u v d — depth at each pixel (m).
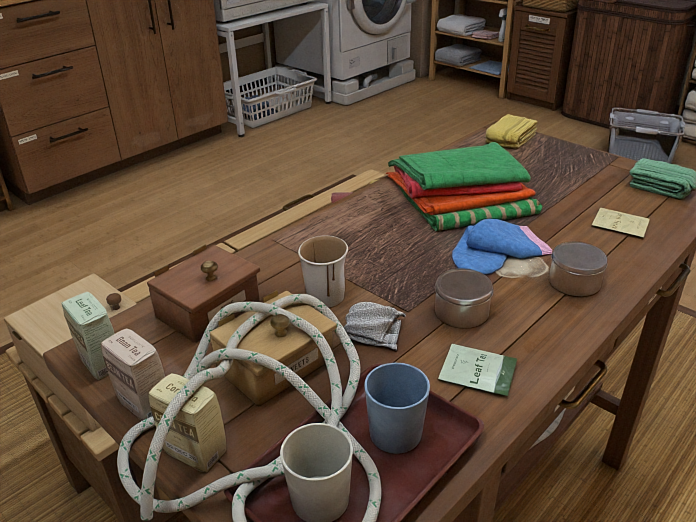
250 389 0.703
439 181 1.021
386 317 0.797
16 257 2.346
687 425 1.593
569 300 0.855
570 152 1.252
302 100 3.518
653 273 0.902
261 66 3.868
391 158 2.987
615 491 1.437
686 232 0.993
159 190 2.774
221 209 2.613
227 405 0.710
